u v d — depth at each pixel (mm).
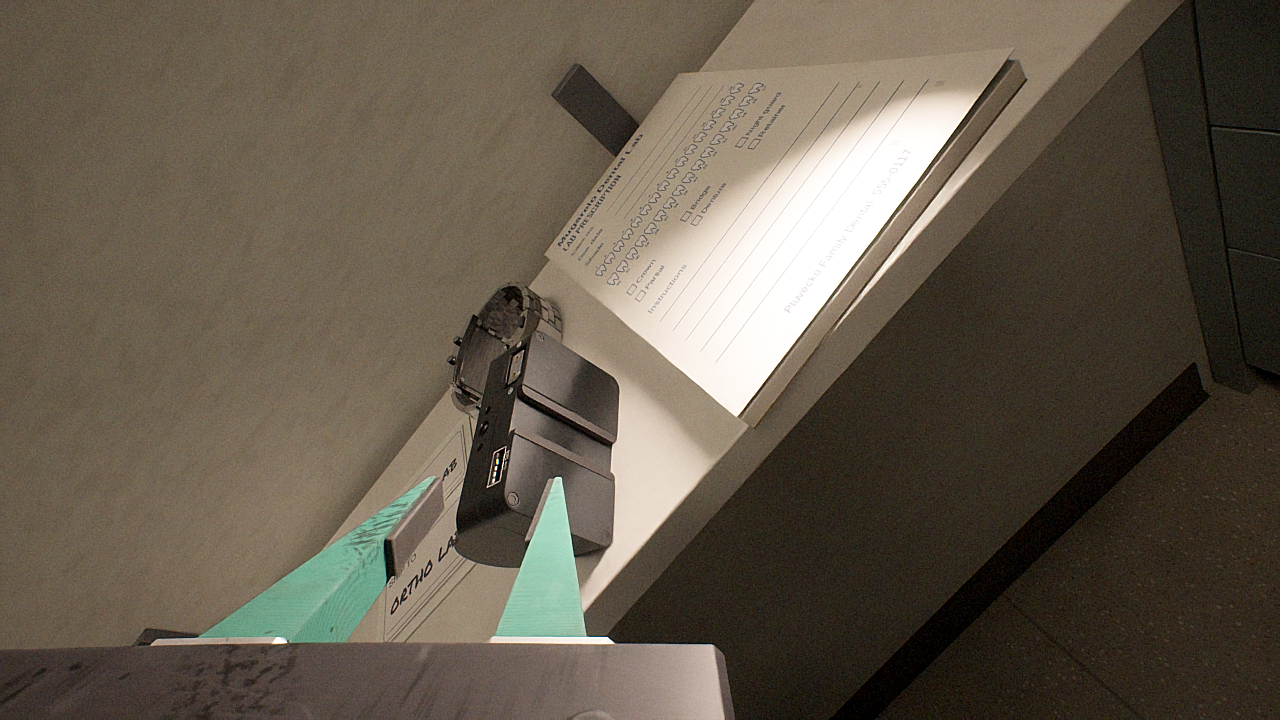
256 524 397
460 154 338
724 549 615
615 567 200
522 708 63
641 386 240
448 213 351
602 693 65
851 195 192
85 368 317
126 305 310
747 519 606
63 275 295
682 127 308
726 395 188
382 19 295
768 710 835
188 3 266
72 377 317
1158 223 642
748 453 196
